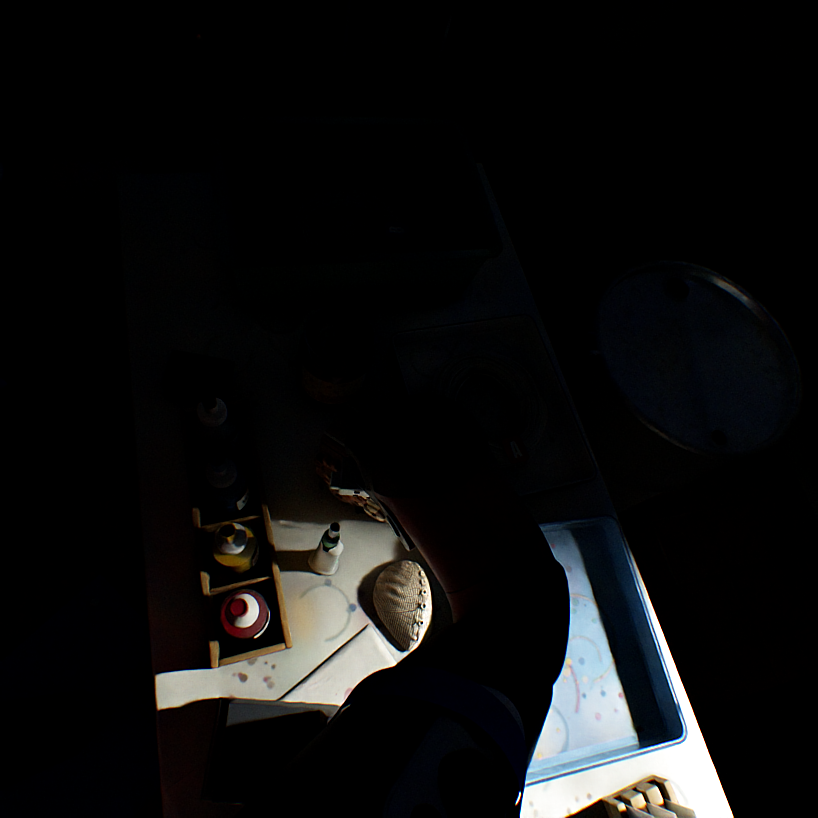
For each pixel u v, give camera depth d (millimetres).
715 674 1642
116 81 2141
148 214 941
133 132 2056
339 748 219
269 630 715
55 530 1477
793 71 1656
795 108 1657
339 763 210
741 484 1924
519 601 351
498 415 904
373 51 2400
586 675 766
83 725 1150
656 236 2336
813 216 1662
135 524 1519
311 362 775
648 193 2265
